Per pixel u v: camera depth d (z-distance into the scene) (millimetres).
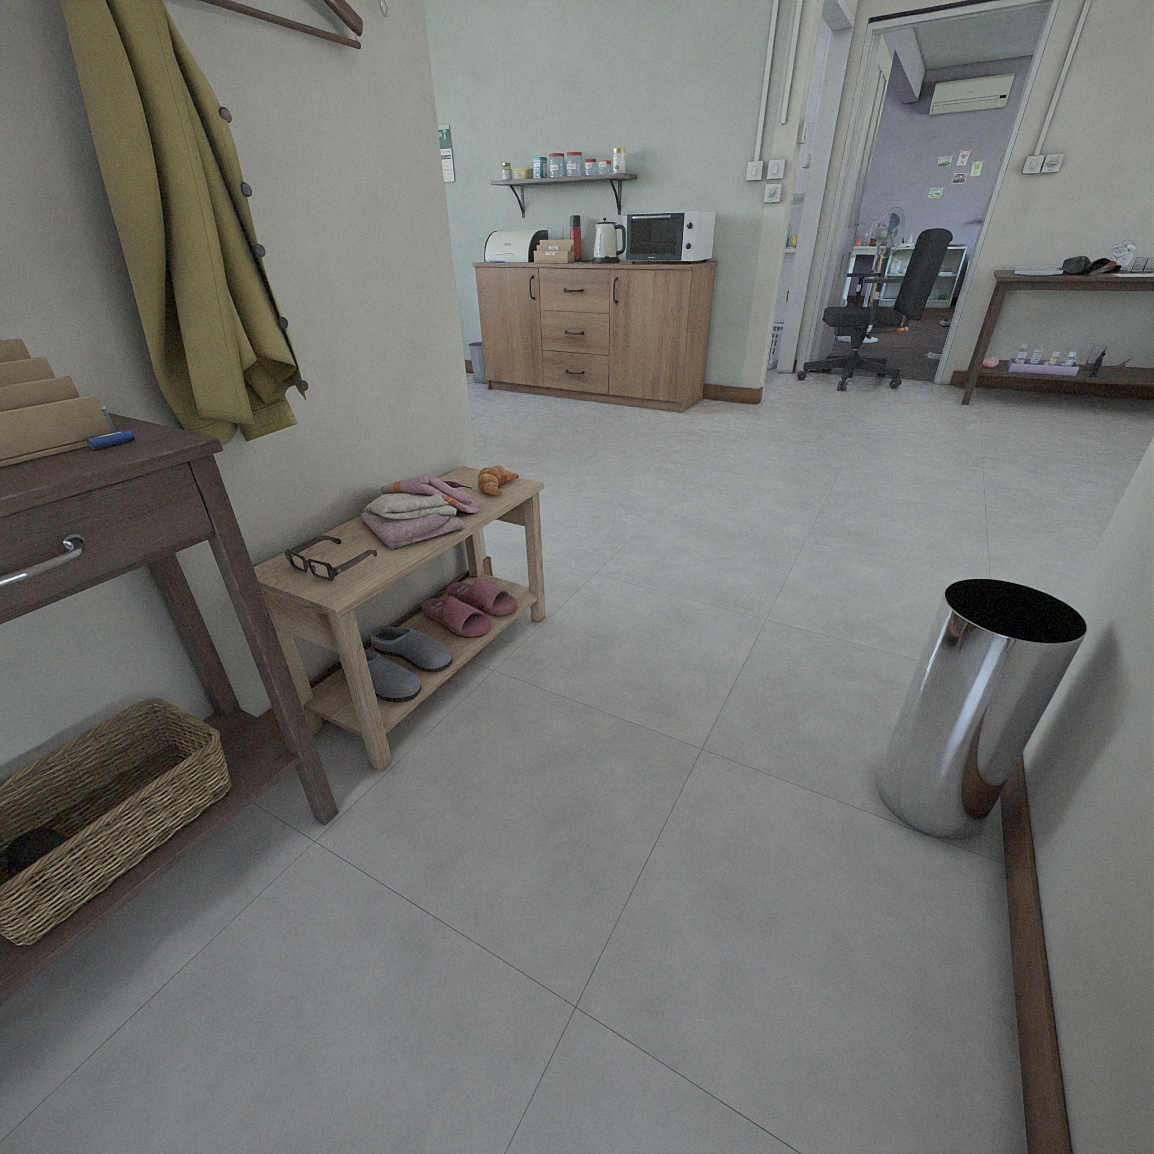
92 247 891
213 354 920
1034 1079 805
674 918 1034
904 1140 788
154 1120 819
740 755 1347
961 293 4117
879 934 1008
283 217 1123
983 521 2376
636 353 3792
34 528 677
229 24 978
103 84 767
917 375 4642
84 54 763
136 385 980
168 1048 888
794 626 1777
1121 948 711
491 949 995
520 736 1408
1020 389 4164
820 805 1229
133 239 843
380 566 1215
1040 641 1058
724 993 934
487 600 1670
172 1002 940
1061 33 3381
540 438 3428
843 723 1429
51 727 995
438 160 1409
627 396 3994
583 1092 832
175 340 960
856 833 1172
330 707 1362
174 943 1016
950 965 966
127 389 970
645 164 3679
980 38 6243
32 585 689
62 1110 832
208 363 929
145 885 905
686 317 3538
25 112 801
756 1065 855
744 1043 878
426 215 1416
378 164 1272
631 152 3687
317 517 1349
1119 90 3373
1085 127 3491
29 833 925
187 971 978
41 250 844
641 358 3791
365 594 1131
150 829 919
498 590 1693
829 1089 832
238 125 1022
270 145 1074
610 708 1485
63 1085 856
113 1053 885
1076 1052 748
